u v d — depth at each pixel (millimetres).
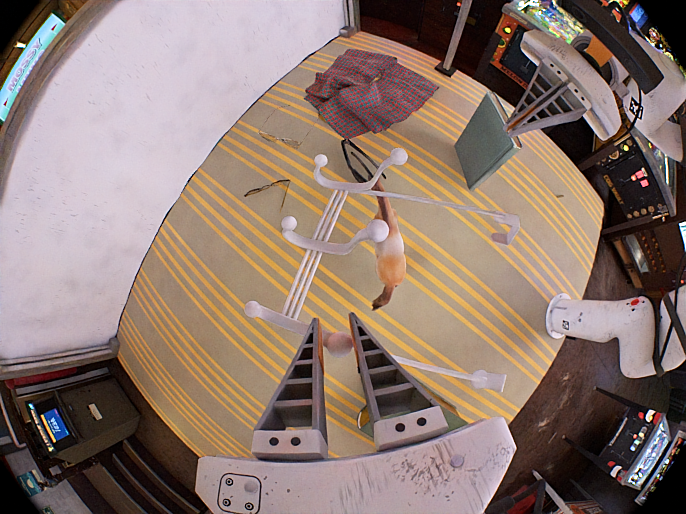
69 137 172
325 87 504
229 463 60
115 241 421
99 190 310
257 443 75
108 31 100
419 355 450
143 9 120
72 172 218
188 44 269
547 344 407
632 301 162
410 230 481
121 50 156
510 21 439
